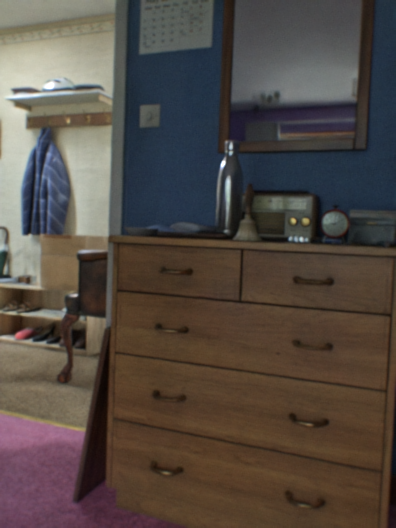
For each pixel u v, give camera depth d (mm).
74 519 1543
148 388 1521
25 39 3912
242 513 1424
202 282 1444
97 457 1687
